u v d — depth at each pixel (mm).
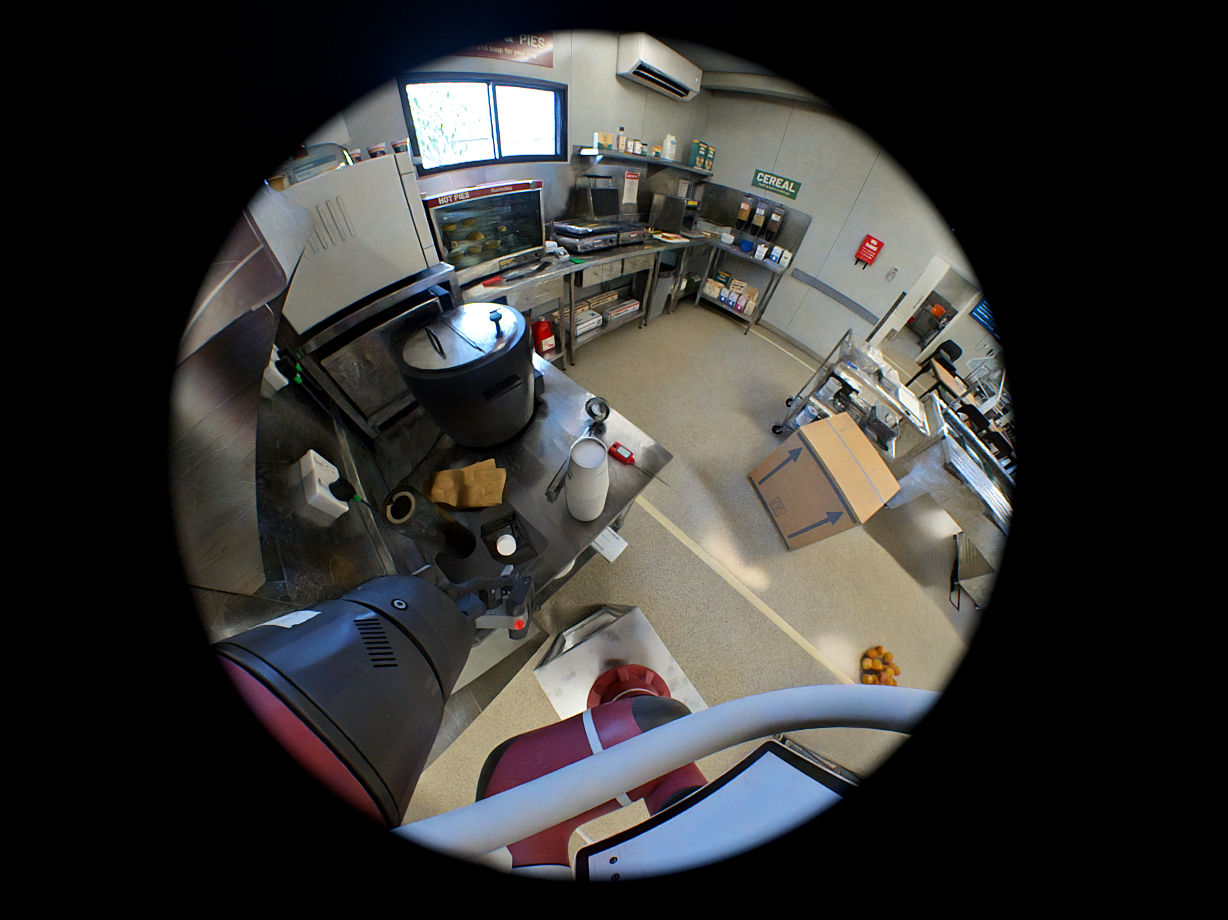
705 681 1041
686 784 161
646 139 1540
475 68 586
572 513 596
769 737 834
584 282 1622
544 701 985
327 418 514
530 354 585
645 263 1851
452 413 524
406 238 441
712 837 92
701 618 1224
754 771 143
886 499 969
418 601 101
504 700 971
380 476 616
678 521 1528
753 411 2072
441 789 661
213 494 75
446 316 557
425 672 70
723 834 91
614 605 956
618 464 689
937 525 1468
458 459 676
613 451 692
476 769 754
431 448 673
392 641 68
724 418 2002
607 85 991
